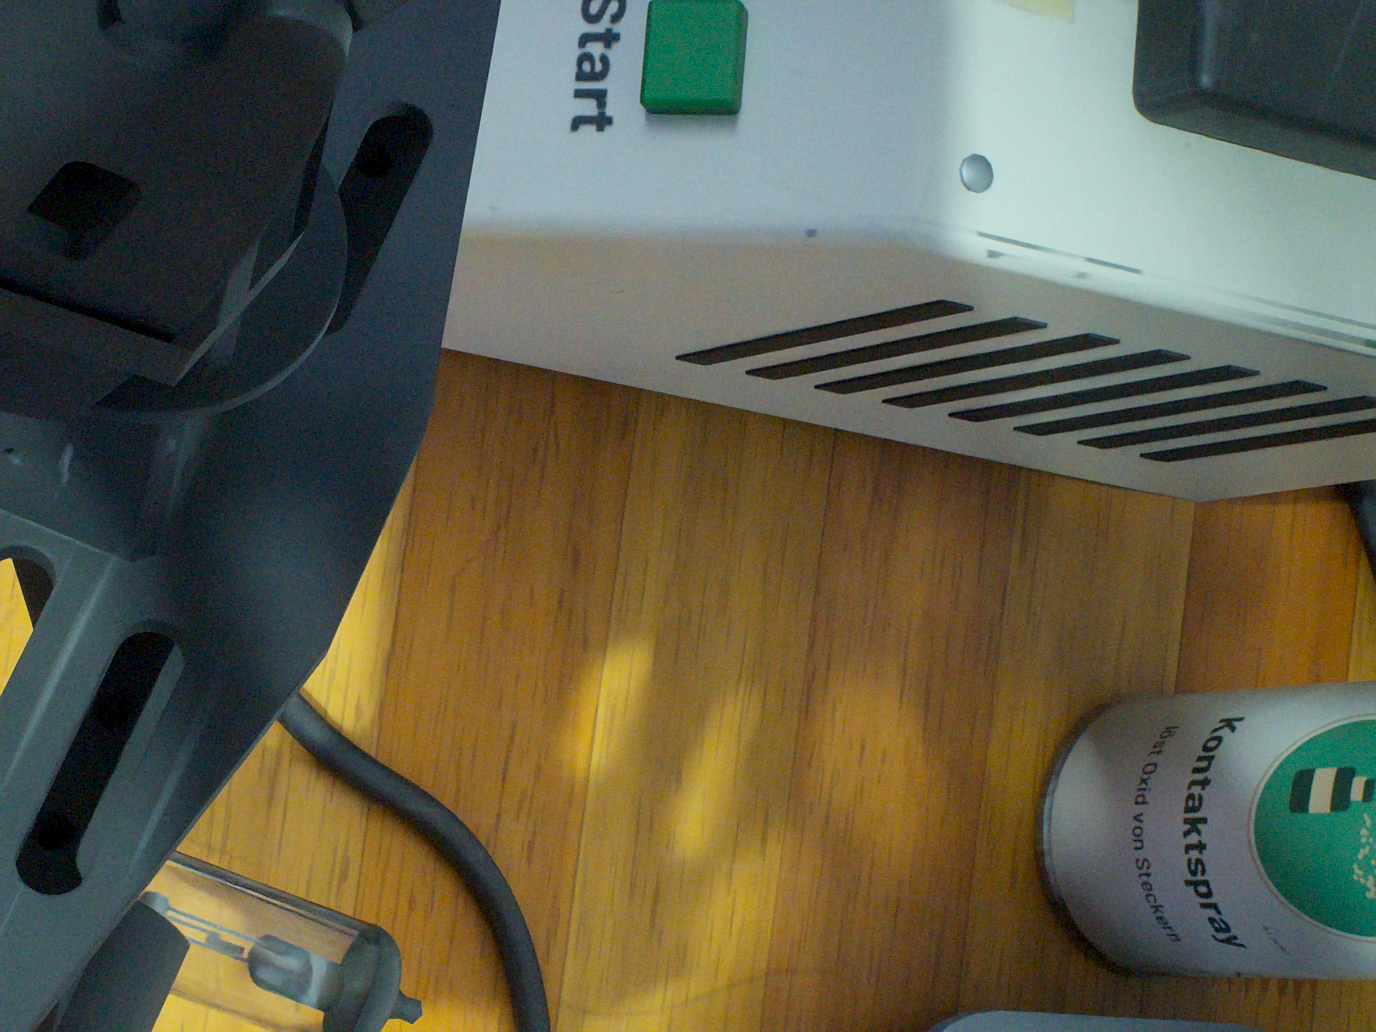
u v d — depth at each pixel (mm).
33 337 349
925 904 735
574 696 701
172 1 312
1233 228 602
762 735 720
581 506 704
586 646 703
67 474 396
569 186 589
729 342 652
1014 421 695
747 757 718
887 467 737
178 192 329
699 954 710
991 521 748
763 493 723
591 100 590
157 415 375
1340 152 599
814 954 722
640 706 707
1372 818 673
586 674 702
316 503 412
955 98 578
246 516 410
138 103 320
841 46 580
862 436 735
